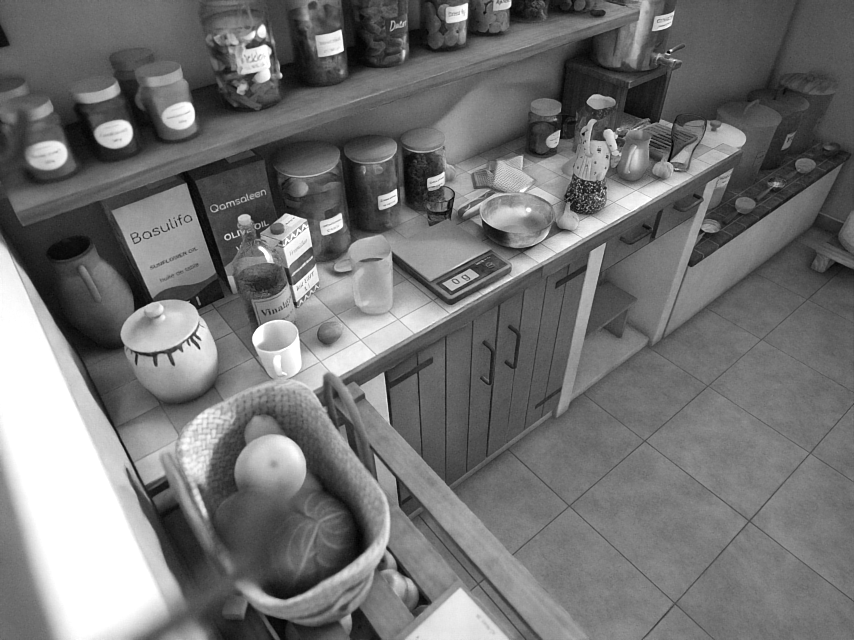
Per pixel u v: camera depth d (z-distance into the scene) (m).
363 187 1.446
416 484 1.008
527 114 1.892
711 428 2.120
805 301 2.619
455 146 1.763
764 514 1.869
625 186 1.682
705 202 1.972
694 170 1.743
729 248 2.380
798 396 2.219
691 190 1.735
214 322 1.293
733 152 1.822
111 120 0.927
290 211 1.352
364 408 1.133
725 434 2.099
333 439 0.868
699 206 1.960
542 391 1.947
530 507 1.907
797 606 1.658
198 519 0.685
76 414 0.671
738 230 2.306
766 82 2.899
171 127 0.988
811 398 2.210
